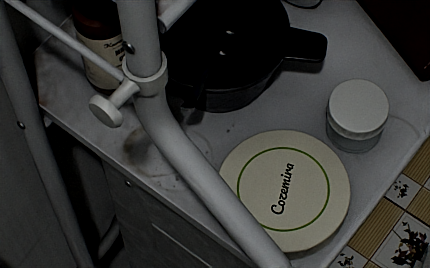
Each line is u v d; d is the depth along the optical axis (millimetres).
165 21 517
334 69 789
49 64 794
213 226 730
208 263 869
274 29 764
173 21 521
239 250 722
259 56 791
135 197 863
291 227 709
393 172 748
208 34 800
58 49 801
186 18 784
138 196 855
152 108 572
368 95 735
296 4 810
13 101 744
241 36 791
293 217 713
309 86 782
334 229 708
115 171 844
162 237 897
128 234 978
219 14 792
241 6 781
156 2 520
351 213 734
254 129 766
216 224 731
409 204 789
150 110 574
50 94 782
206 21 797
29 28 805
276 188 723
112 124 538
